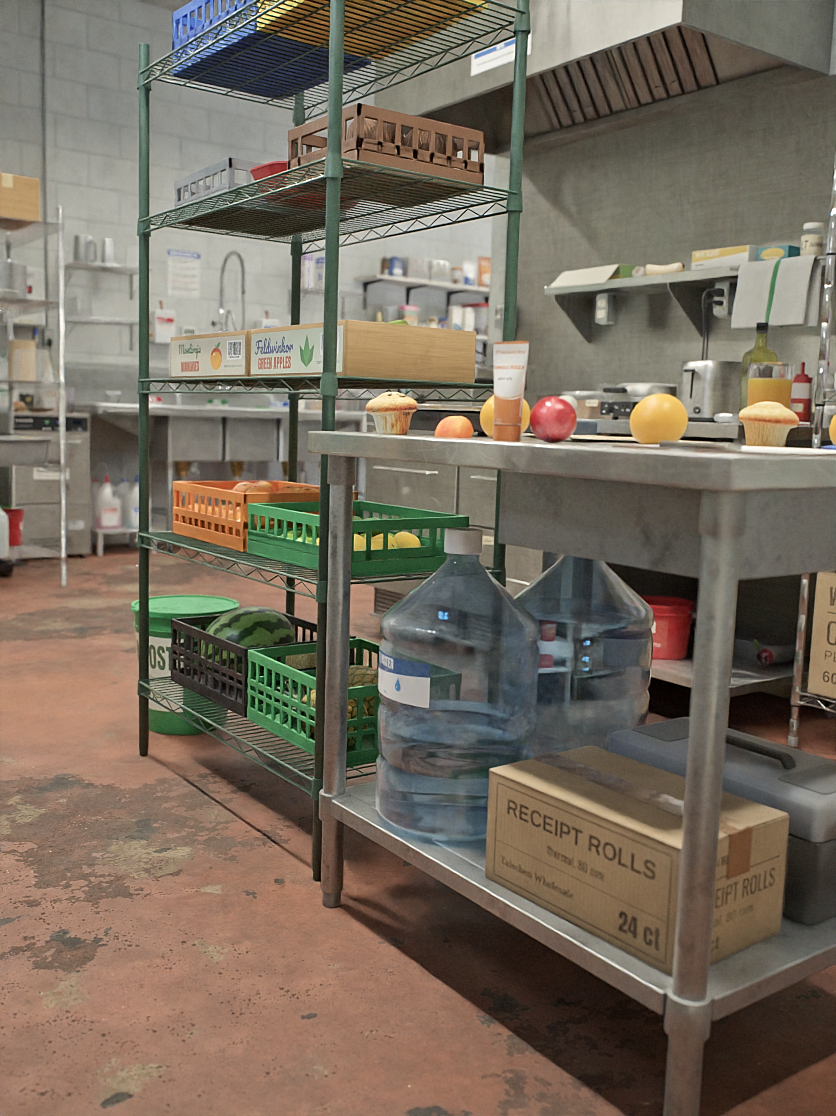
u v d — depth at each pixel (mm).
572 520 1455
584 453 1326
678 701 3490
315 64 2449
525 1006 1645
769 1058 1530
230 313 7309
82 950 1771
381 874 2101
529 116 4287
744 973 1350
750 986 1327
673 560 1316
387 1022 1589
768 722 3275
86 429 6233
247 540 2392
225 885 2030
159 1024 1565
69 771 2634
